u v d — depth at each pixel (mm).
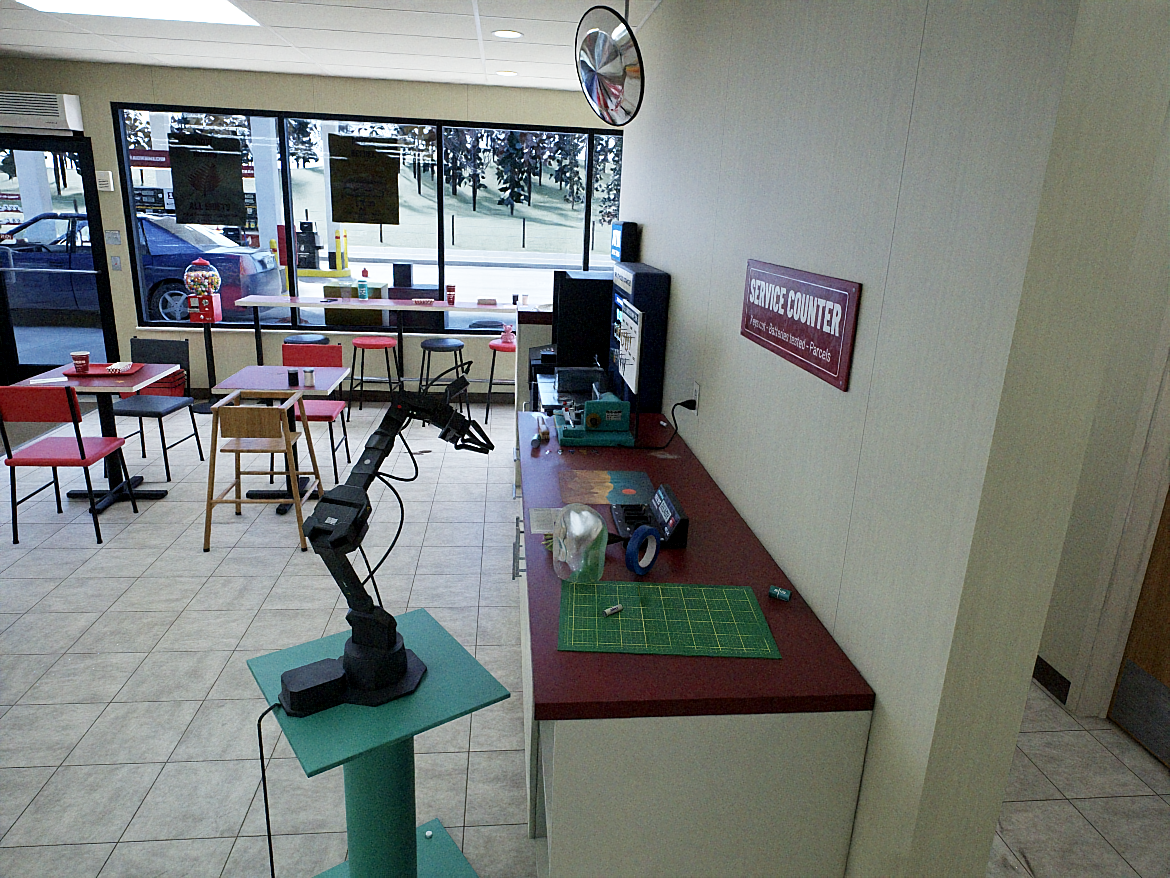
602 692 1389
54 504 4335
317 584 3568
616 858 1469
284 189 6276
